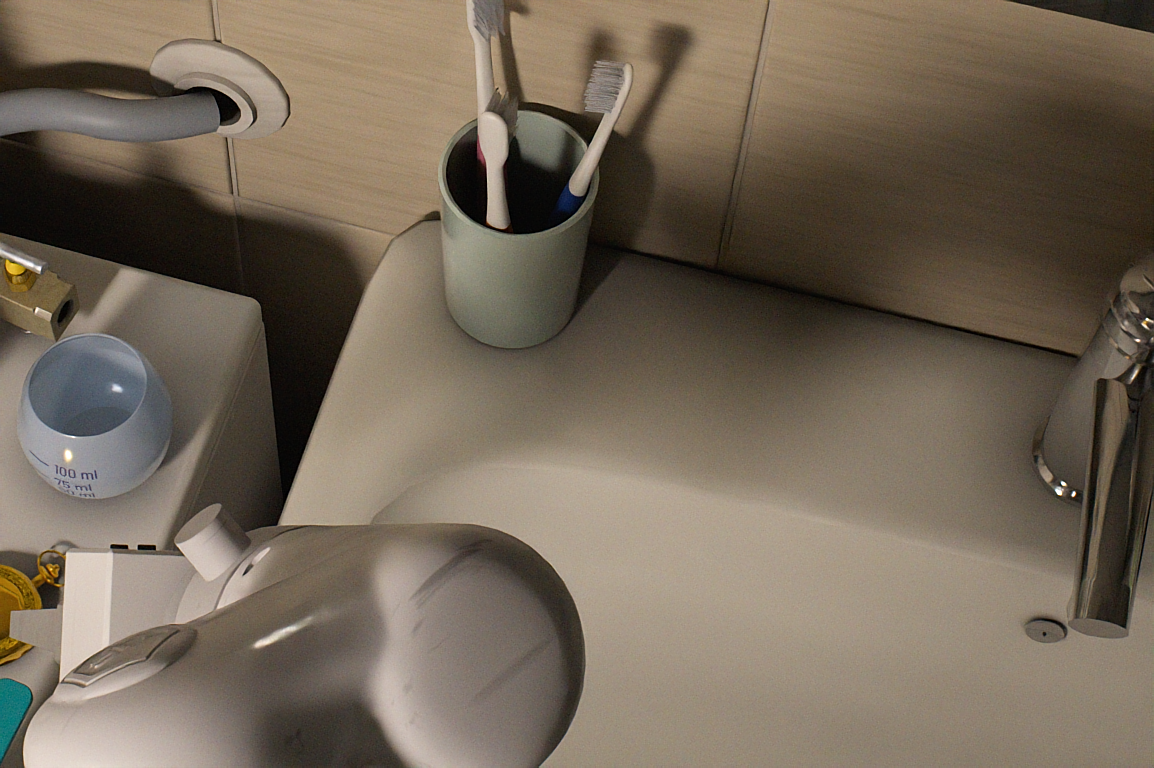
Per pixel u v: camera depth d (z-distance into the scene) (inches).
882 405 39.82
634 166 40.06
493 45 38.52
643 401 39.83
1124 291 34.57
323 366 49.00
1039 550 37.96
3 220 48.08
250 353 41.53
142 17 40.83
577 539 40.54
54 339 39.81
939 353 40.55
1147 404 35.26
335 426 39.40
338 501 38.43
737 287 41.44
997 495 38.65
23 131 41.45
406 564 22.81
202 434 39.50
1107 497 34.47
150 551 27.21
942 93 36.15
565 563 41.09
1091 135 35.90
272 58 40.64
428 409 39.66
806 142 38.12
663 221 41.12
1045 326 40.27
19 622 31.18
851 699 41.28
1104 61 34.48
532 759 22.85
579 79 38.57
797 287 41.52
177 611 26.51
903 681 40.99
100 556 27.10
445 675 22.43
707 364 40.35
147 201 45.73
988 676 40.35
